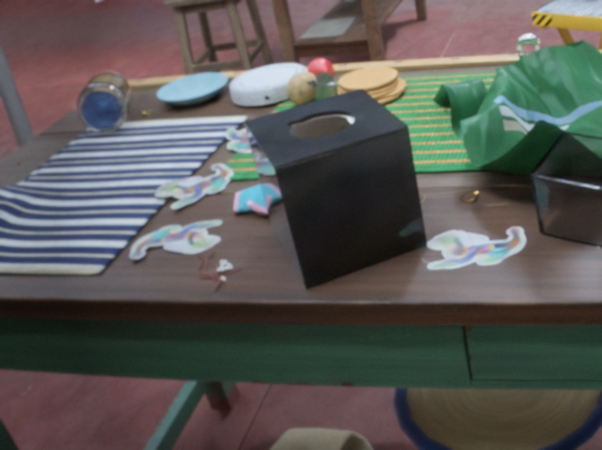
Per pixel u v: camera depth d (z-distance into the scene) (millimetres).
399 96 1135
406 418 1103
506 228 790
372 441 1557
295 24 4445
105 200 923
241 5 5032
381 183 719
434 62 1242
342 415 1629
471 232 789
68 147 1097
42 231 867
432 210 836
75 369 845
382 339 765
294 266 749
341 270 735
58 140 1133
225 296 725
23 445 1594
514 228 788
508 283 706
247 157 994
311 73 1137
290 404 1670
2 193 931
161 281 757
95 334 811
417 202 748
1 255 821
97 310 745
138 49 4364
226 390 1641
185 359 813
